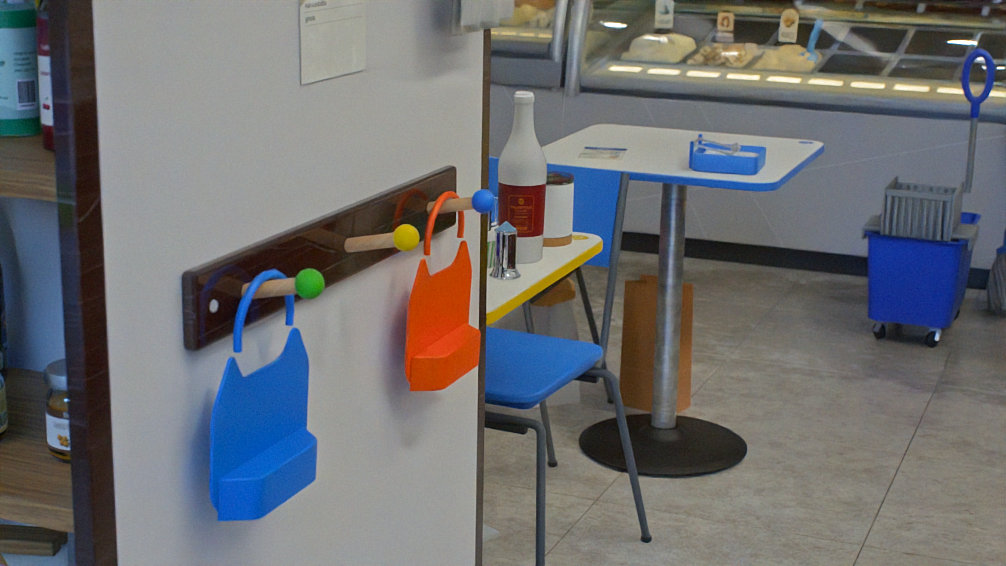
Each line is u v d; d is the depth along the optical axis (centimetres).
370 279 190.1
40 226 187.2
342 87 178.0
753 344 486.3
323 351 180.9
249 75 159.3
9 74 159.5
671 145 386.5
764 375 457.0
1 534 184.4
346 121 179.8
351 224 180.2
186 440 156.0
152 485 151.3
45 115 153.7
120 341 143.8
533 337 331.7
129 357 145.4
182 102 148.8
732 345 484.8
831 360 472.0
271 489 159.5
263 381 161.5
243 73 158.2
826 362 470.0
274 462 161.2
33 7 171.6
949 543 345.5
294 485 164.2
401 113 192.9
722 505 363.7
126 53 139.8
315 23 170.2
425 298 196.8
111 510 145.7
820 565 333.4
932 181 546.0
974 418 424.5
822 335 497.0
